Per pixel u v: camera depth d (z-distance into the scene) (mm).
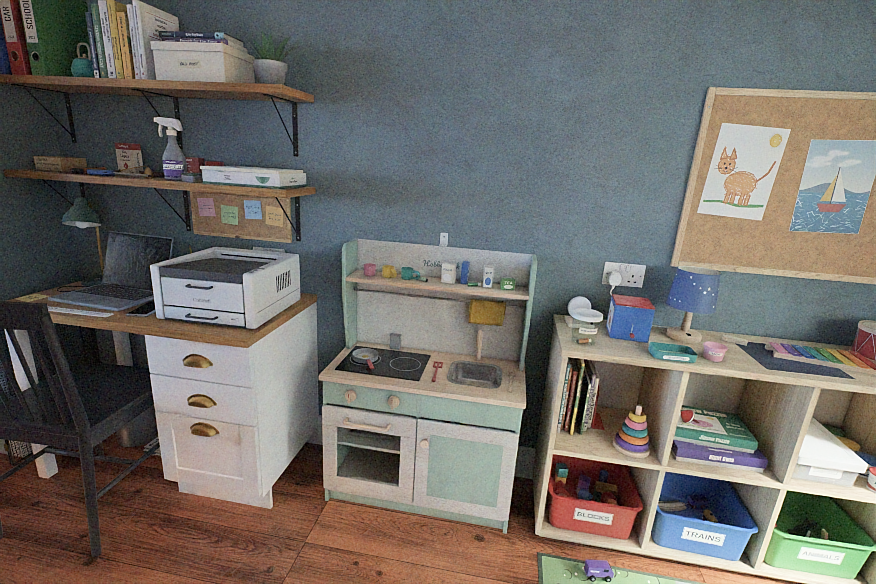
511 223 1730
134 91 1709
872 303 1589
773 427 1511
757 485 1566
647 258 1679
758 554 1519
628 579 1532
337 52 1669
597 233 1685
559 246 1722
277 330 1652
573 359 1684
